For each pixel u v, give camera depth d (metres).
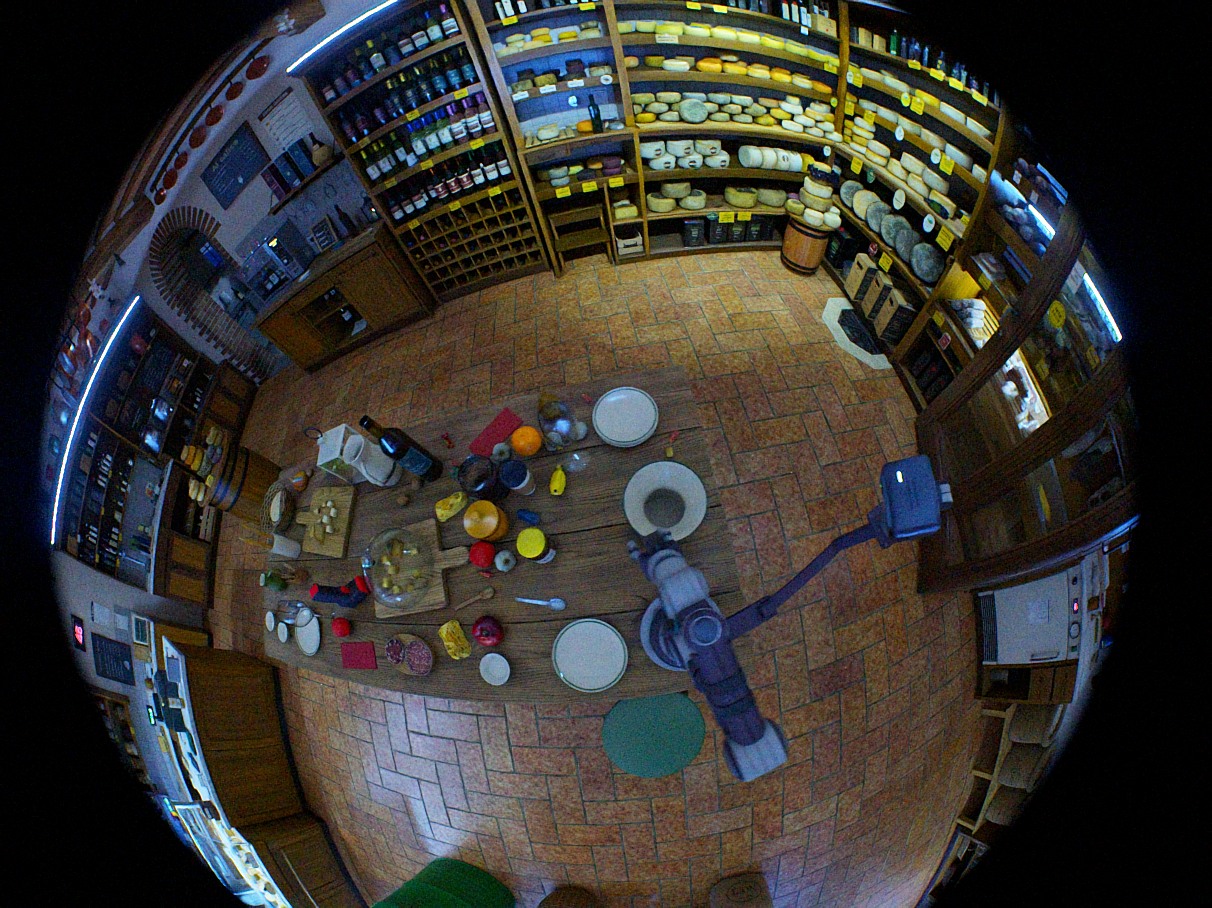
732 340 1.810
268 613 0.807
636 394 0.850
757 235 2.020
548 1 0.493
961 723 0.650
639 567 0.716
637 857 0.856
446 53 0.718
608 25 0.666
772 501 1.434
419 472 0.823
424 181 1.575
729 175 1.542
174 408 1.663
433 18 0.491
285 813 0.730
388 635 0.743
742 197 1.712
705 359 1.788
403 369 2.230
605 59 1.016
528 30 0.757
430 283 2.244
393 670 0.703
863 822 0.624
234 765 0.625
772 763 0.202
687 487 0.622
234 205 1.010
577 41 0.772
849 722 0.946
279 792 0.824
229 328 2.170
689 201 1.775
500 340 2.124
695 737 0.768
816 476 1.431
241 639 1.622
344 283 1.849
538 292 2.259
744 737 0.225
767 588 1.296
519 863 0.887
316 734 1.271
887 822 0.548
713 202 1.867
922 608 1.044
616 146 1.660
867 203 1.224
